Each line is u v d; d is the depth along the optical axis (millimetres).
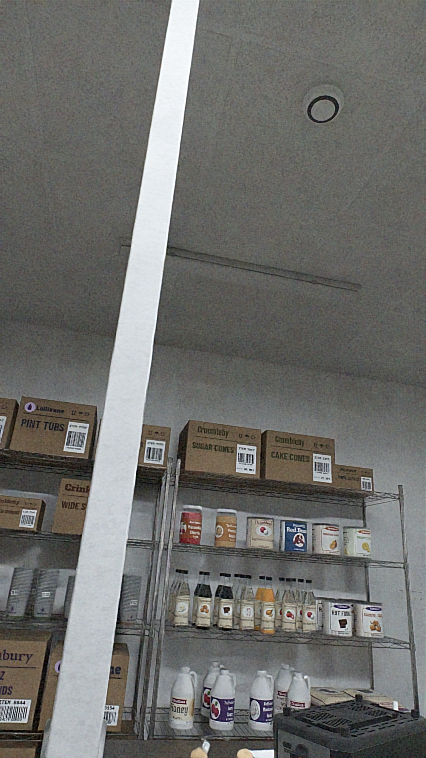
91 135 1713
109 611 549
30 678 2114
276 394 3370
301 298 2621
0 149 1803
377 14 1279
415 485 3359
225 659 2705
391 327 2847
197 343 3245
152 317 695
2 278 2654
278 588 2906
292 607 2476
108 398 638
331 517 3140
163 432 2669
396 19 1287
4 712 2050
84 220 2147
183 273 2480
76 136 1722
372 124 1589
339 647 2863
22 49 1439
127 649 2378
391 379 3577
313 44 1364
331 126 1607
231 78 1476
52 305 2899
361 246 2175
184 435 2810
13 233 2273
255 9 1290
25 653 2142
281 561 2967
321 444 2848
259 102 1544
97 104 1594
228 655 2715
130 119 1639
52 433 2509
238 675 2691
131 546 2806
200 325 3000
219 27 1339
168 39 913
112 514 587
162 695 2575
